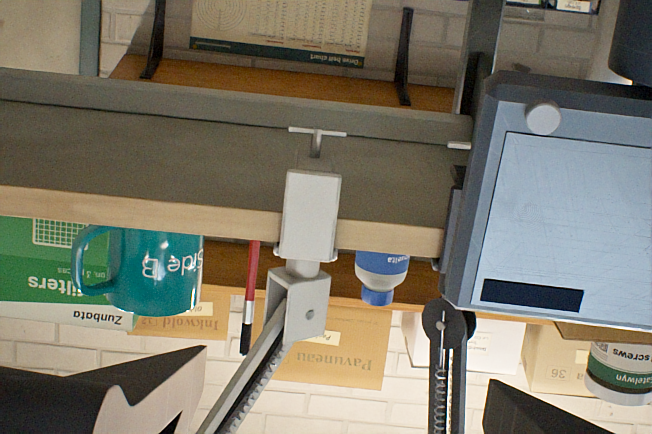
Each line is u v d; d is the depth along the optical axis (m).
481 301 0.386
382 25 2.681
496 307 0.388
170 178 0.880
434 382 0.910
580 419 0.202
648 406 3.052
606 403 3.049
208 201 0.842
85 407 0.157
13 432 0.155
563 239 0.370
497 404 0.221
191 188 0.865
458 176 0.841
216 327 2.695
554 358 2.725
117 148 0.935
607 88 0.351
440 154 1.016
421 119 1.032
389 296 1.066
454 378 0.896
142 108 1.027
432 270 2.839
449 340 0.886
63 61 2.796
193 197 0.847
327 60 2.708
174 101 1.025
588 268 0.376
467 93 1.053
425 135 1.037
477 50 1.039
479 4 1.024
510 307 0.387
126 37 2.690
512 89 0.347
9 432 0.155
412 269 2.832
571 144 0.351
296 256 0.836
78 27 2.766
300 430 3.074
